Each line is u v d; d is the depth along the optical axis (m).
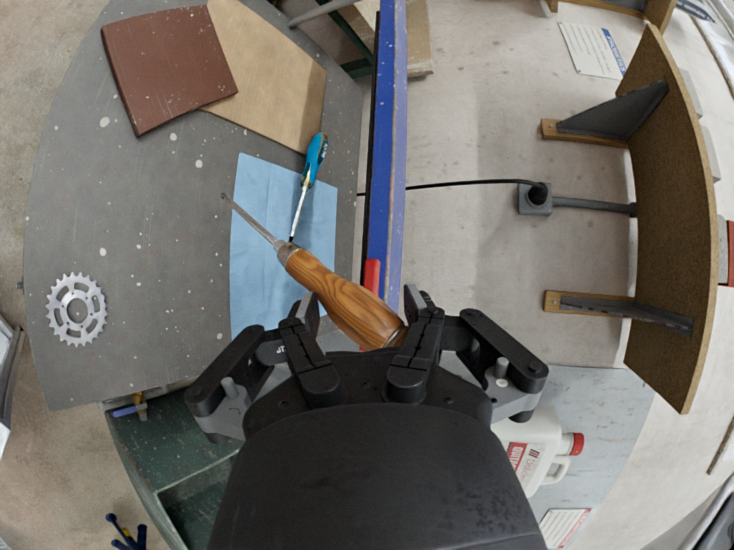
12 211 0.303
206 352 0.308
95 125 0.151
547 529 0.416
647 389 0.350
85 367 0.163
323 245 0.526
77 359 0.156
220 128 0.293
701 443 0.200
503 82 0.507
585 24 0.355
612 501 0.338
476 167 0.557
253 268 0.375
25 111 0.247
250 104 0.323
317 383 0.080
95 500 0.425
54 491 0.273
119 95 0.163
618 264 0.411
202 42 0.215
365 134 0.683
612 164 0.402
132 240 0.215
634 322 0.359
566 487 0.421
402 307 0.647
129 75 0.156
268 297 0.406
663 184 0.249
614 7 0.266
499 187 0.536
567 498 0.413
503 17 0.473
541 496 0.451
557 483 0.437
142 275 0.229
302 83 0.409
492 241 0.549
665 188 0.245
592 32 0.349
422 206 0.620
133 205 0.211
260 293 0.390
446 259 0.597
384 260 0.257
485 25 0.502
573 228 0.462
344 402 0.081
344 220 0.590
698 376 0.141
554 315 0.485
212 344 0.317
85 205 0.162
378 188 0.258
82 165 0.150
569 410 0.450
